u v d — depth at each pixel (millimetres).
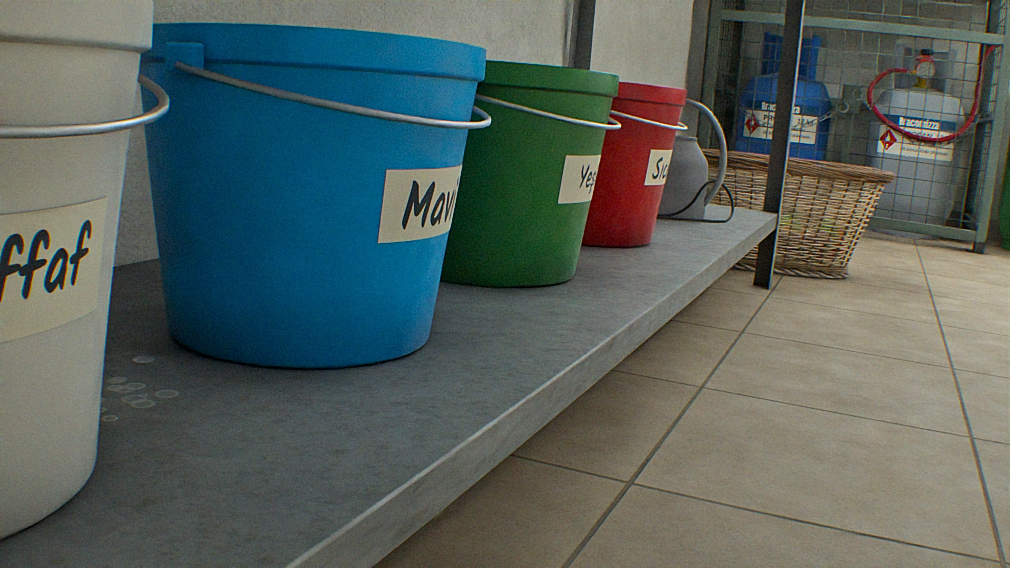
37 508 296
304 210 469
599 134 774
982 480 767
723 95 3137
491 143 718
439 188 520
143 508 323
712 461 780
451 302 697
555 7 1606
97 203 296
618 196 1005
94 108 280
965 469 792
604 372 629
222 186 466
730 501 699
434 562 574
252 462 374
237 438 398
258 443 395
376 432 421
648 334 741
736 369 1074
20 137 238
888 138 2608
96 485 336
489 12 1358
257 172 460
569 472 736
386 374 509
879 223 2500
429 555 582
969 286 1836
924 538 648
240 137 455
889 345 1253
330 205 472
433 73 477
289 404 447
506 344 591
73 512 312
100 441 378
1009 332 1407
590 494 696
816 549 624
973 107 2565
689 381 1012
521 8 1467
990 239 2837
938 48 2811
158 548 295
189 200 478
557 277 788
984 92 2740
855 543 636
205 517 322
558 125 727
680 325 1276
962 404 994
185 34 444
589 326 657
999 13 2536
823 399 979
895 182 2605
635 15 2085
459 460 415
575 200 770
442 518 636
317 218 473
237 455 380
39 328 277
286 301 485
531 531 628
